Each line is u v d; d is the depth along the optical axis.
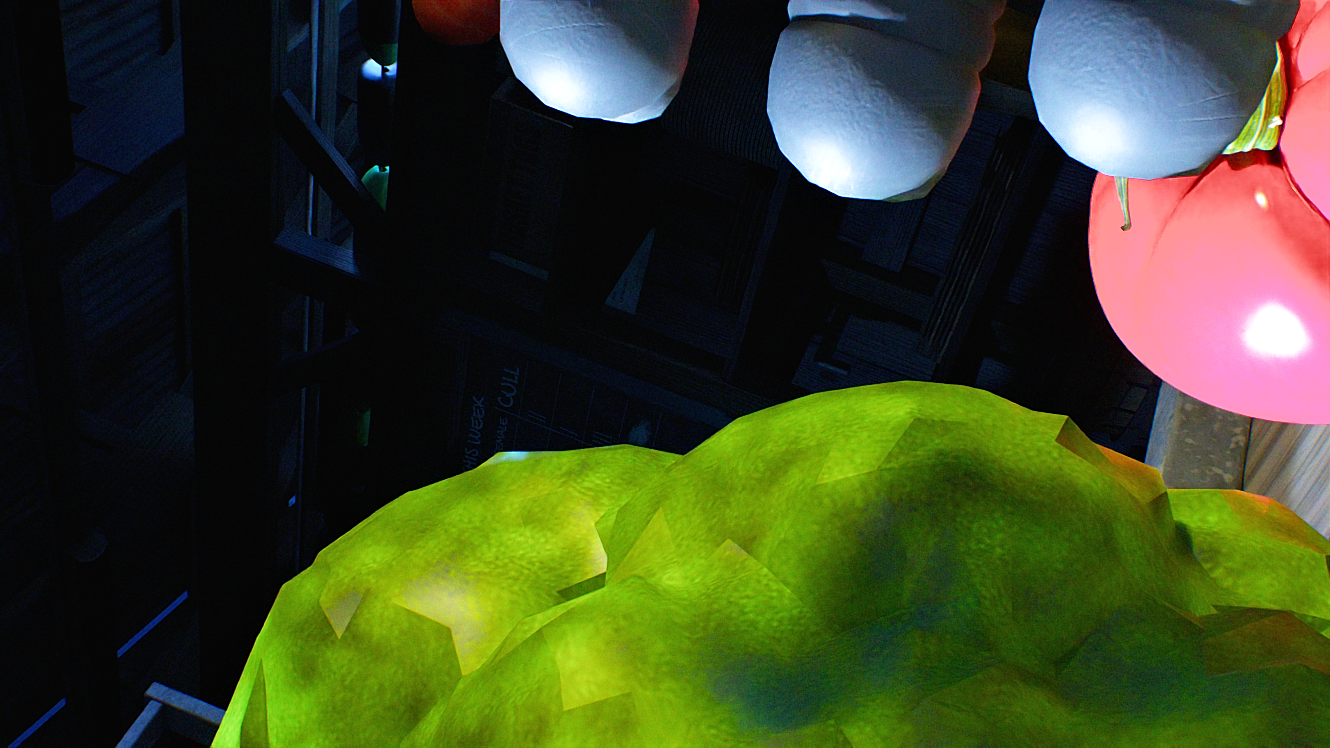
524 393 4.278
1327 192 0.251
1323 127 0.251
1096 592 0.132
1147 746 0.120
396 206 4.046
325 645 0.156
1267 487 0.435
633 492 0.160
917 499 0.135
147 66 4.381
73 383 6.231
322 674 0.156
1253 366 0.267
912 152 0.111
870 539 0.134
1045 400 3.301
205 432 4.937
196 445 4.992
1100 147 0.100
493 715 0.131
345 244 5.955
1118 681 0.126
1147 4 0.096
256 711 0.161
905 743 0.117
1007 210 2.808
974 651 0.127
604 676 0.128
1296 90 0.261
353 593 0.158
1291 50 0.264
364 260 4.342
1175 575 0.139
